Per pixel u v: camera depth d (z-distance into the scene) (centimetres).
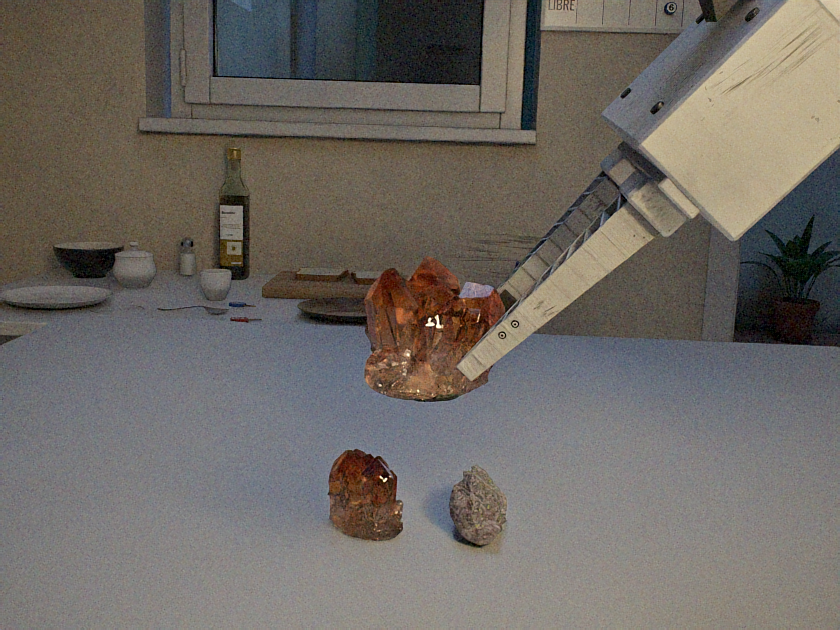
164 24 238.1
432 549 66.0
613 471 82.9
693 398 107.7
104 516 69.9
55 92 227.8
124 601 57.5
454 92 228.8
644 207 39.1
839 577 64.0
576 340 136.9
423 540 67.4
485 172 225.4
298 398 102.3
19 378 106.8
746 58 35.9
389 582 60.9
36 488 74.8
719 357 129.0
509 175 225.2
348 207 228.6
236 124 220.8
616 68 219.8
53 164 230.8
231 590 59.2
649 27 216.5
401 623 55.9
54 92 227.8
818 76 35.9
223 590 59.2
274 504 73.1
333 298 188.1
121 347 123.3
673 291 227.7
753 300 575.5
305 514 71.3
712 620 57.5
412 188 227.0
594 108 221.6
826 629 57.0
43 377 107.6
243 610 56.8
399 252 229.7
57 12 224.7
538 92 221.6
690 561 65.5
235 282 216.6
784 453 89.4
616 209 41.7
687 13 215.6
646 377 116.6
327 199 228.5
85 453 83.1
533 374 116.2
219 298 192.4
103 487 75.4
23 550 63.9
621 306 229.0
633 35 218.4
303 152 227.0
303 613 56.7
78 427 90.2
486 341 43.2
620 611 58.2
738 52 35.8
